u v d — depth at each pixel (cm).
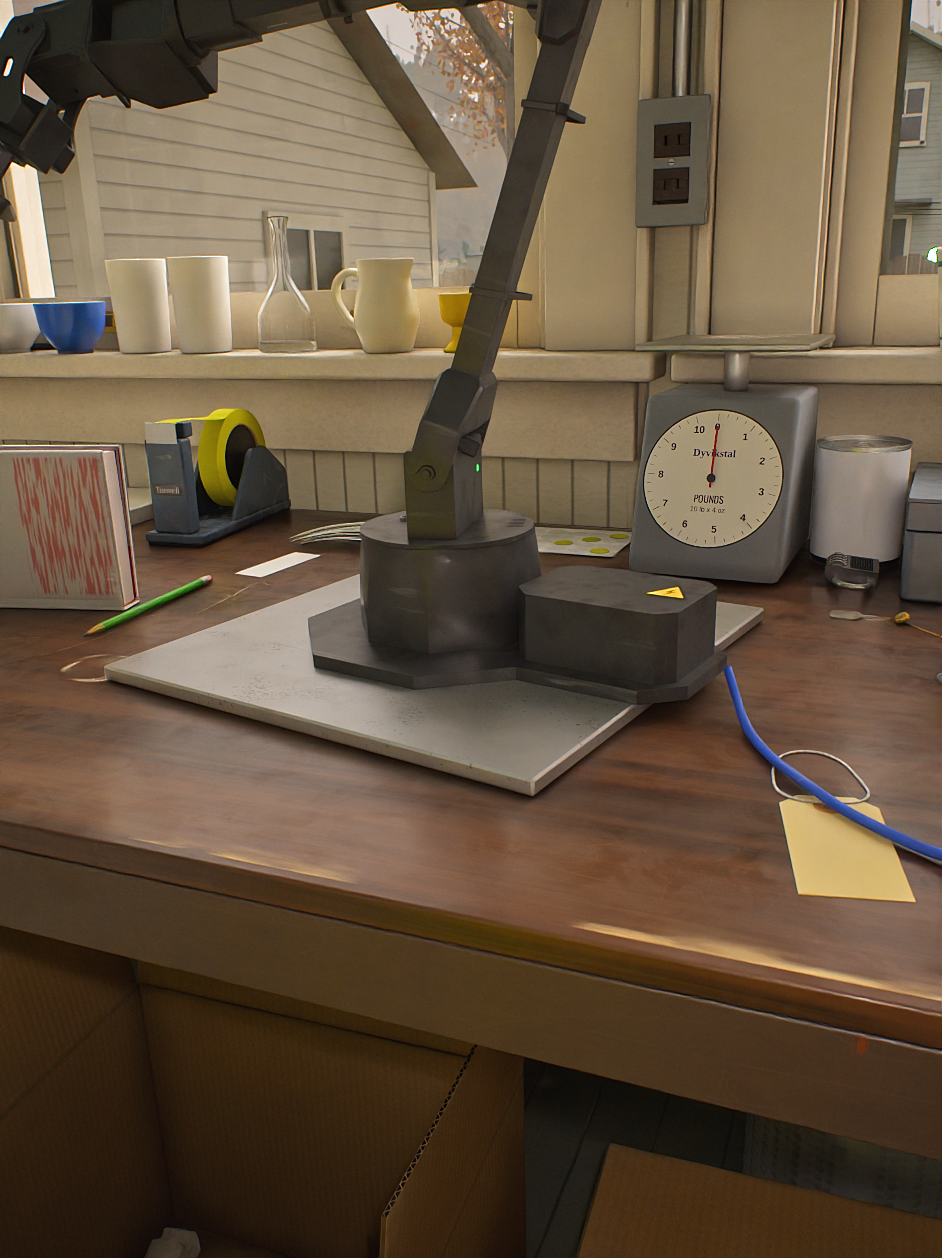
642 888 46.6
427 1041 98.2
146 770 59.5
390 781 57.3
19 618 88.1
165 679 70.1
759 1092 42.1
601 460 116.9
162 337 131.6
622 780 56.7
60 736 64.3
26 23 67.9
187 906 51.0
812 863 48.1
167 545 111.7
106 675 73.1
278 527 118.9
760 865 48.2
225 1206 115.2
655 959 42.0
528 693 66.0
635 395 113.4
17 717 67.4
